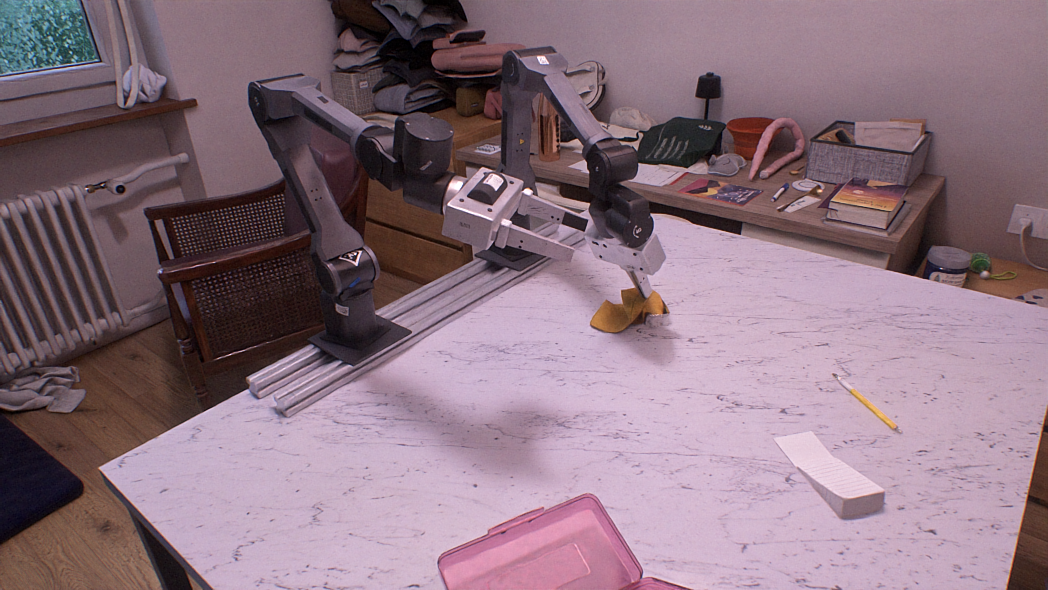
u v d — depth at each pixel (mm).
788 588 721
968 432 929
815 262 1409
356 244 1083
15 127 2313
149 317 2984
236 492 876
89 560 1859
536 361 1120
